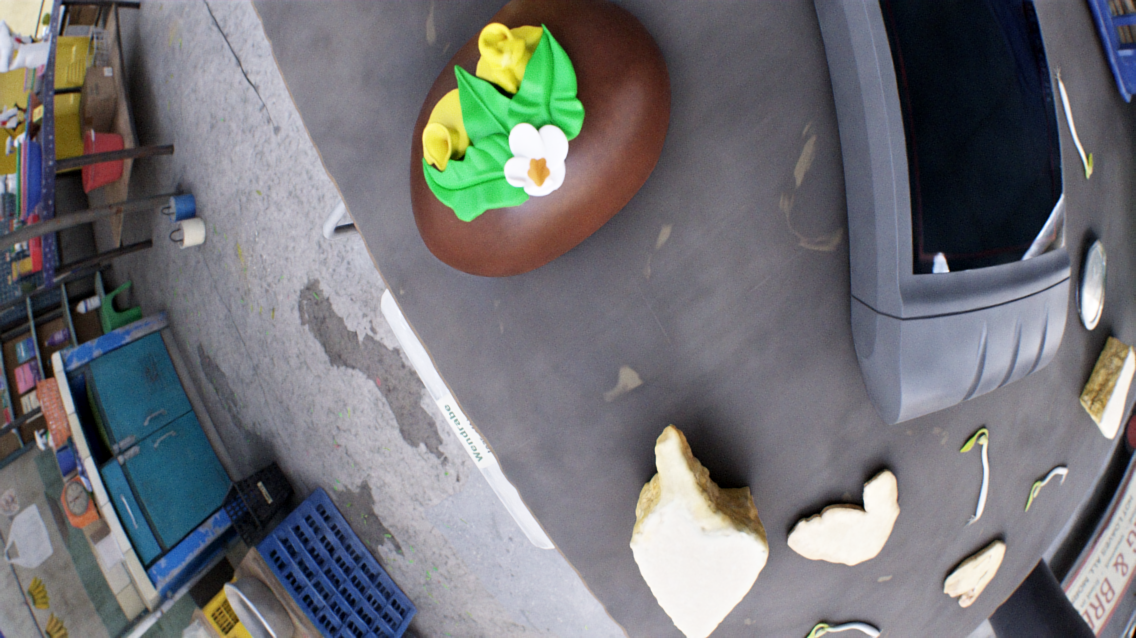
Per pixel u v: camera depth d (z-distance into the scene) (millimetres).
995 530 112
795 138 120
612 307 150
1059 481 87
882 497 128
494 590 1256
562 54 92
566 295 154
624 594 178
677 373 149
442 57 146
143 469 1126
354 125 162
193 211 1301
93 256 1122
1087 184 57
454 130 103
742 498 142
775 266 131
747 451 147
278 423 1392
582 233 124
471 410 176
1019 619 120
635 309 148
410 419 1177
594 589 182
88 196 1918
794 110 117
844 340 128
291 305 1227
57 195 1586
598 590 181
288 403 1342
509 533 1174
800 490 144
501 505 1155
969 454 115
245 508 1509
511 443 174
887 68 76
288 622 1029
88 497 922
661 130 111
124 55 1397
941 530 125
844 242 122
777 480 146
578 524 175
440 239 124
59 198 1607
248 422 1471
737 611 165
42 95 599
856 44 82
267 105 1096
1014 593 145
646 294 146
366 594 1270
